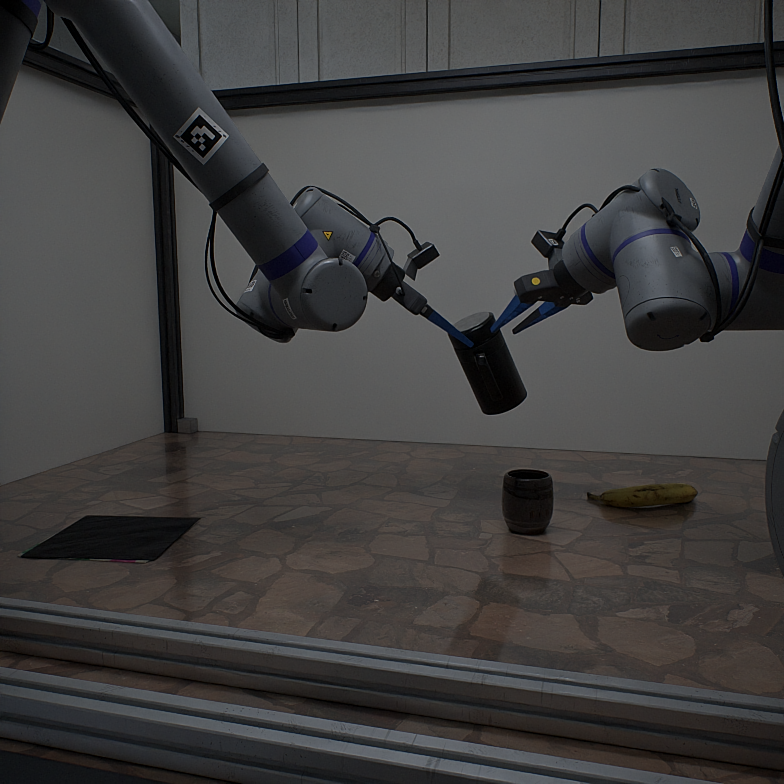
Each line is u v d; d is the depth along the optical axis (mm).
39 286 1542
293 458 1680
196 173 946
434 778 527
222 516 1253
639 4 1913
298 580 976
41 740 622
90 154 1679
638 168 1625
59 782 607
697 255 941
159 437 1928
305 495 1378
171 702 615
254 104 1808
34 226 1523
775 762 585
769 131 1547
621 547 1093
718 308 911
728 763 596
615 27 1936
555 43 1981
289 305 1029
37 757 611
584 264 1054
